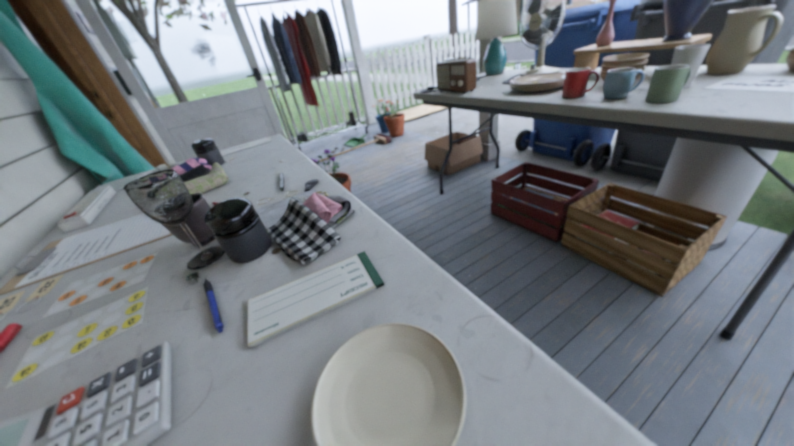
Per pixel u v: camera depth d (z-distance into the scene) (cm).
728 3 121.3
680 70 80.7
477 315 33.5
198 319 40.4
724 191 114.5
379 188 238.8
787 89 79.4
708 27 134.8
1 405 33.5
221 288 45.5
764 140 69.0
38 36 197.1
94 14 181.1
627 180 187.4
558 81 117.8
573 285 123.4
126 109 207.9
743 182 111.0
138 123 214.4
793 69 91.5
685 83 86.8
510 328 31.6
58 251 66.0
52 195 92.8
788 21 128.2
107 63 204.6
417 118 424.6
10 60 102.8
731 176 110.9
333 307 37.8
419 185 231.3
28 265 61.6
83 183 112.0
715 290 110.4
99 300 48.0
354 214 58.9
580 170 209.2
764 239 127.6
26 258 66.5
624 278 122.1
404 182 240.8
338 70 340.6
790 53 91.3
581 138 210.2
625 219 135.5
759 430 74.4
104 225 75.0
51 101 104.5
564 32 187.9
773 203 146.4
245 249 48.5
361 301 38.3
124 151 117.6
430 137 335.3
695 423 77.8
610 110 91.4
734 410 78.7
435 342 29.4
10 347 41.7
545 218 146.6
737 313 89.3
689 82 94.7
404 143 331.9
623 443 21.7
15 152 85.9
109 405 29.6
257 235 49.3
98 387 31.2
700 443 74.2
